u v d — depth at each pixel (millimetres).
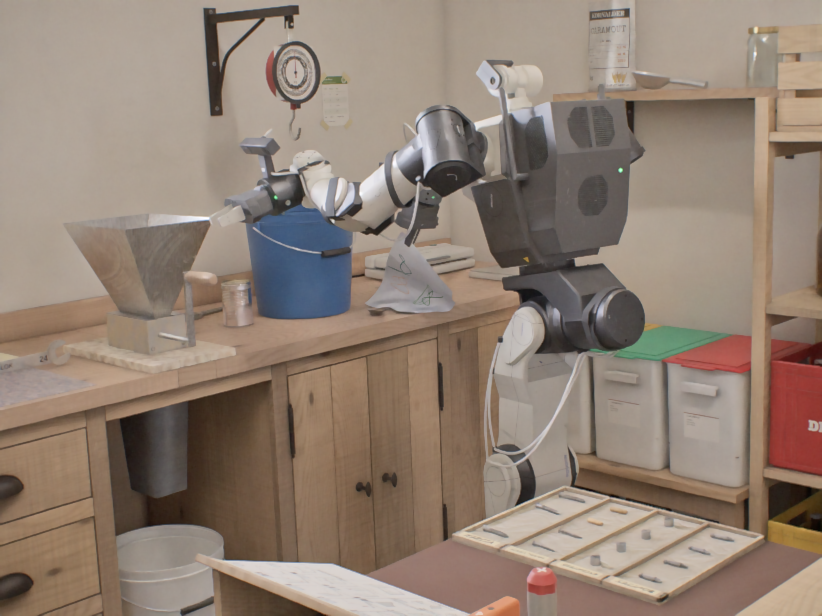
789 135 2771
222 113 3327
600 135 2439
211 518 3065
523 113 2328
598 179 2461
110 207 3110
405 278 3164
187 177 3274
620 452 3213
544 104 2276
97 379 2494
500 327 3365
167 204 3236
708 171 3357
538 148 2307
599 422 3244
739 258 3333
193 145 3277
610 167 2355
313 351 2835
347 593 1462
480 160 2340
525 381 2474
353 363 2962
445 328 3195
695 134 3367
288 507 2855
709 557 1749
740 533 1830
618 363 3165
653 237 3515
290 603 1581
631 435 3177
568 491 2052
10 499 2330
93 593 2487
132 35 3106
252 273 3445
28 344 2879
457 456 3288
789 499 3343
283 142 3504
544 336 2416
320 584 1486
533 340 2412
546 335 2411
